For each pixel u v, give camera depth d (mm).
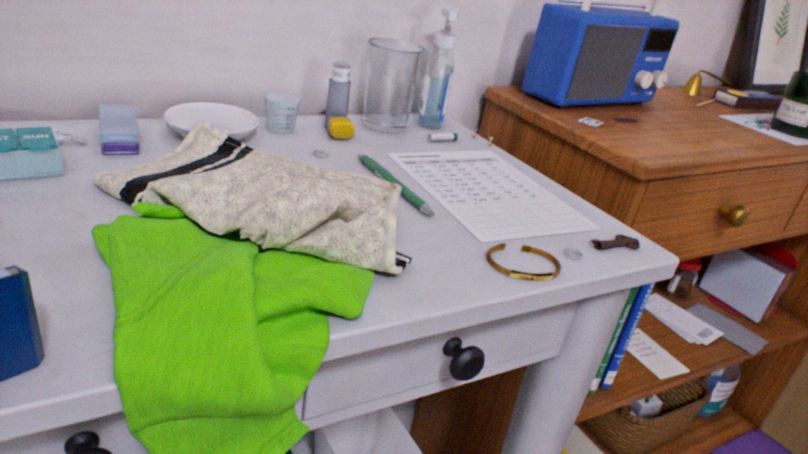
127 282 382
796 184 904
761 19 1111
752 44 1121
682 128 857
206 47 704
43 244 439
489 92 903
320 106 813
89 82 662
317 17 751
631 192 715
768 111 1047
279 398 358
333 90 719
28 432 319
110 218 485
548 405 656
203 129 613
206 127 613
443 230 555
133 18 653
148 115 709
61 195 505
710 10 1108
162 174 539
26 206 482
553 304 506
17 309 312
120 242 416
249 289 367
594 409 956
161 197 496
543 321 582
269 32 731
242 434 392
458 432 1100
